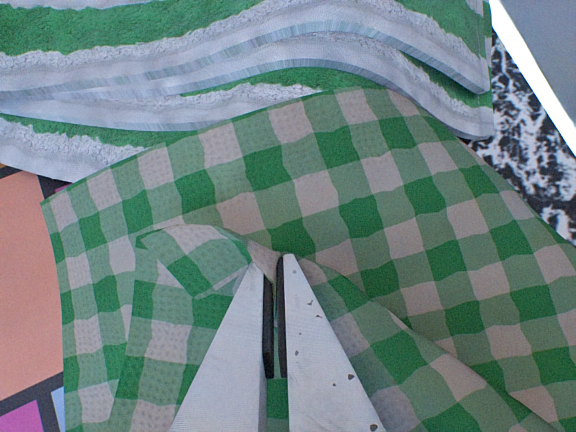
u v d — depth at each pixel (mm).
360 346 121
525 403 147
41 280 164
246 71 143
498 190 149
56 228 161
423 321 148
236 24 148
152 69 152
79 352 151
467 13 182
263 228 127
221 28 151
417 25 155
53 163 157
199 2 164
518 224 146
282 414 129
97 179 148
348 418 70
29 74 156
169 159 136
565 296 145
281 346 86
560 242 149
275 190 127
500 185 151
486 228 143
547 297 145
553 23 183
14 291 163
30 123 164
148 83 154
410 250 139
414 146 143
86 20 167
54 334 157
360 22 140
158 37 160
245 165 129
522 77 195
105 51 160
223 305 126
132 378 126
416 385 117
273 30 140
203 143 133
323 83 140
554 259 146
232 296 125
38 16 166
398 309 145
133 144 150
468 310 147
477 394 116
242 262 113
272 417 129
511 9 204
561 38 181
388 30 145
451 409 114
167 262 107
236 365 80
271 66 141
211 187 130
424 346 122
